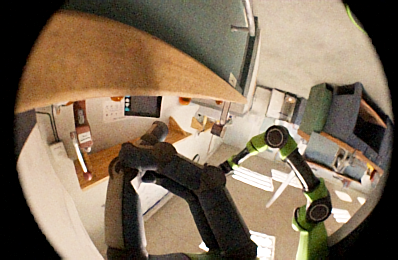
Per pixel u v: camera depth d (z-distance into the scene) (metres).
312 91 1.258
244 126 3.800
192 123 1.433
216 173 0.064
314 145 1.117
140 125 0.726
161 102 0.276
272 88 3.012
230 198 0.053
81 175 0.269
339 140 0.605
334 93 0.763
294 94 2.461
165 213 1.293
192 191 0.071
